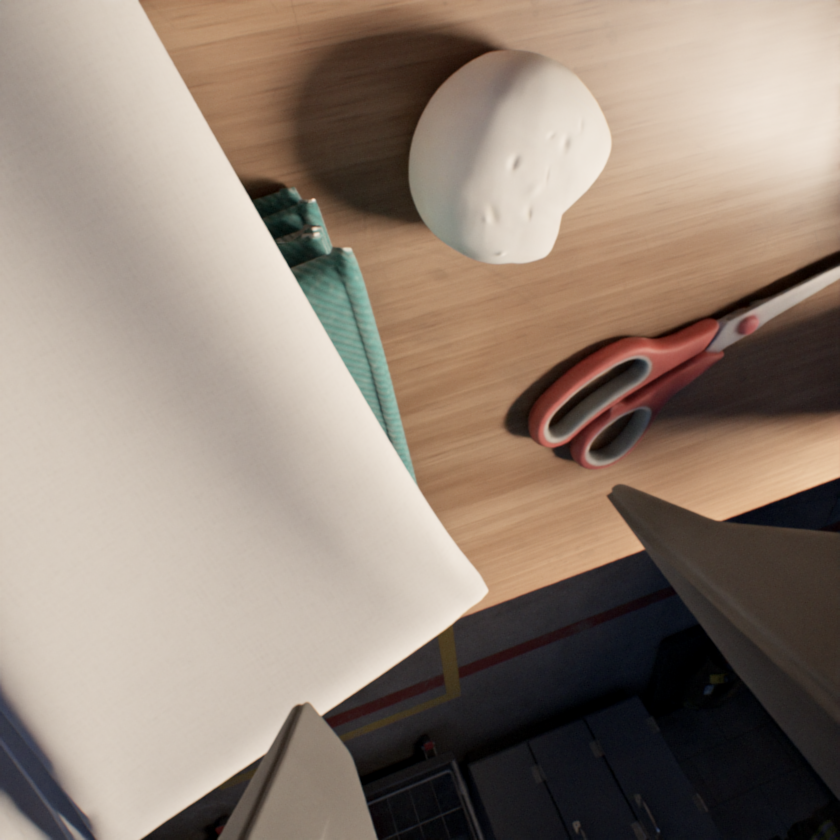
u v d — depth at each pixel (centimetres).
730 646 7.3
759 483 46.7
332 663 17.1
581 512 41.7
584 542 43.9
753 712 327.0
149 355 14.4
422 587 17.2
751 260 33.2
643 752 265.8
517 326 30.8
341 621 16.9
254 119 21.8
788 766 309.0
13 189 13.1
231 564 15.9
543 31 23.1
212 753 16.6
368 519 16.3
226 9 19.7
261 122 21.9
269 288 14.6
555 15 22.9
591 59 24.3
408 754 261.1
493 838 255.0
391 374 30.1
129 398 14.5
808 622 5.1
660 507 8.4
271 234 22.1
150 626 15.5
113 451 14.7
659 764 262.2
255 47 20.6
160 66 13.6
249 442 15.2
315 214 22.2
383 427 23.8
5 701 14.5
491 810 256.0
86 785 15.5
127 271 13.8
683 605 260.7
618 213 28.8
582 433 35.8
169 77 13.7
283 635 16.6
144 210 13.5
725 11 24.8
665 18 24.3
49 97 12.7
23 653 14.3
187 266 13.9
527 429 35.3
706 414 39.7
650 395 35.2
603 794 256.5
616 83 25.2
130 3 13.3
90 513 14.6
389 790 240.5
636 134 26.8
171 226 13.7
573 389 32.9
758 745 316.4
